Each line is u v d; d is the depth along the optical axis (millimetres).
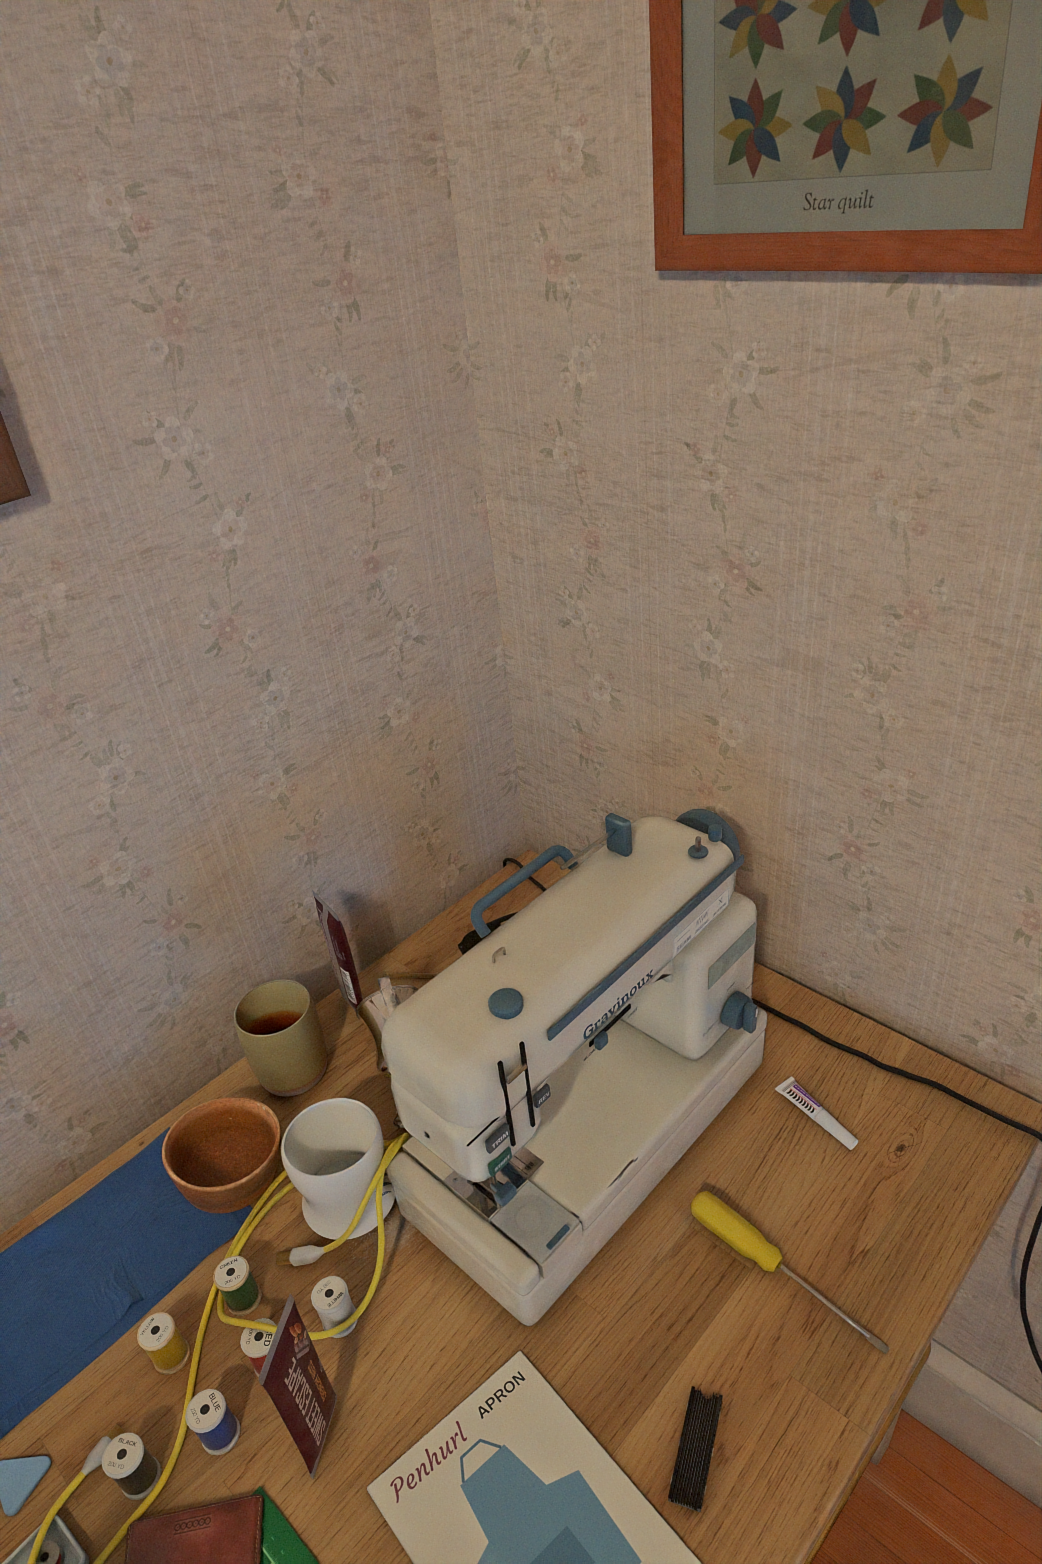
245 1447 718
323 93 790
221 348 802
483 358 989
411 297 924
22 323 685
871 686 854
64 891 861
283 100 768
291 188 799
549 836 1316
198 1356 776
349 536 965
